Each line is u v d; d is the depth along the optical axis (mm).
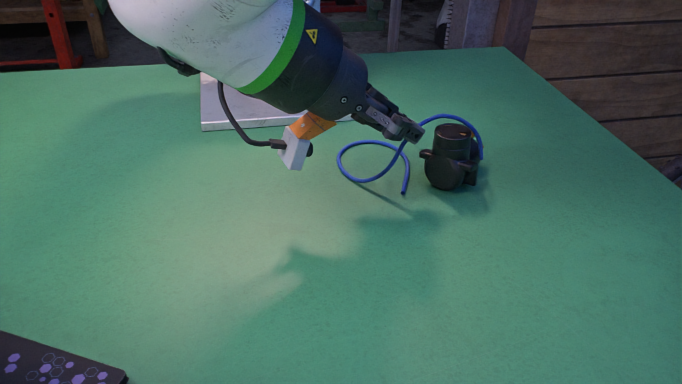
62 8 3084
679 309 552
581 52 1415
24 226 630
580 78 1460
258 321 524
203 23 420
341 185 715
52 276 566
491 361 494
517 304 551
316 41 492
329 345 503
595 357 501
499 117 885
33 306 532
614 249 625
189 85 951
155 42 445
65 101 889
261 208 670
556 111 908
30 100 888
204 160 755
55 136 797
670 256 618
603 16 1369
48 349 467
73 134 803
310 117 585
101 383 441
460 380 476
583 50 1413
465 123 674
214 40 441
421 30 3849
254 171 736
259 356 491
